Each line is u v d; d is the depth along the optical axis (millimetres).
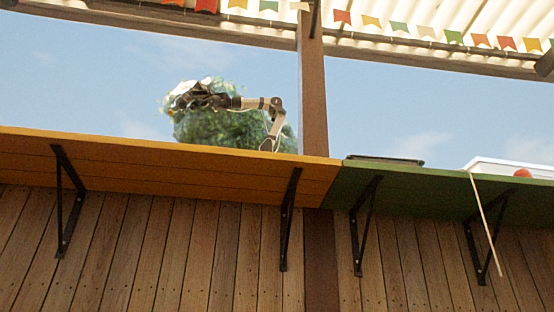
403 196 1655
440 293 1656
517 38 3206
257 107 1860
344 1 2944
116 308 1440
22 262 1482
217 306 1495
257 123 9291
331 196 1675
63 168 1512
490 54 3244
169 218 1658
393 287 1640
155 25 3158
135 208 1661
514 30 3162
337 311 1541
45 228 1566
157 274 1525
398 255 1723
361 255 1620
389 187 1592
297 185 1593
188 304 1484
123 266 1524
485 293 1688
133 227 1615
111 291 1469
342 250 1696
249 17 3028
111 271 1508
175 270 1544
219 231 1660
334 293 1578
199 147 1407
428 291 1653
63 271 1484
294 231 1712
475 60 3308
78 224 1589
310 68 2285
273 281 1577
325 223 1743
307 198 1692
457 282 1696
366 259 1691
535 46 2707
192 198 1724
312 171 1495
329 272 1622
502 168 4689
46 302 1420
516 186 1559
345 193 1644
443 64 3431
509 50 3297
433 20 3071
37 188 1647
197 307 1483
